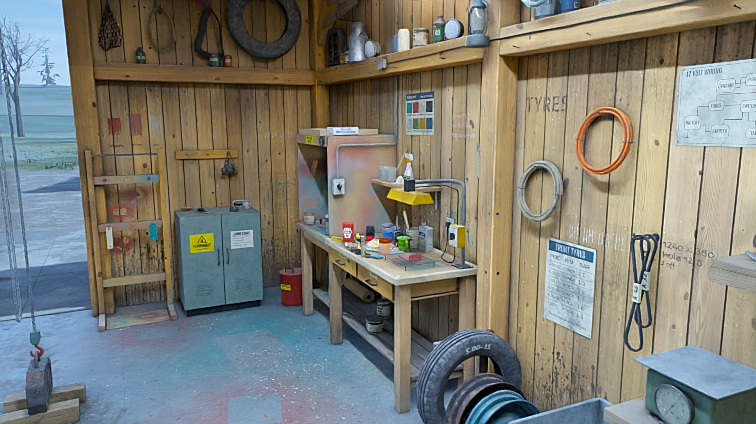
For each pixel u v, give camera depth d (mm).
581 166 2702
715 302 2148
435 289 3489
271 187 5803
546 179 2927
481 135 3177
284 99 5723
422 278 3297
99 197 4976
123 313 5182
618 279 2553
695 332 2232
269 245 5888
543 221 2972
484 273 3250
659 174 2321
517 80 3080
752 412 1653
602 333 2663
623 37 2336
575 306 2797
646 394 1769
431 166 3986
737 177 2039
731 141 2044
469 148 3543
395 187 3989
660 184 2321
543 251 2989
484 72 3109
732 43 2022
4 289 5919
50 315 5147
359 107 5072
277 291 5802
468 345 2874
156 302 5480
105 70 4888
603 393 2688
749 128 1985
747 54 1978
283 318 5028
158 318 5029
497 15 2972
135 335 4661
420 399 2863
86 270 6620
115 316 5106
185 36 5242
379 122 4713
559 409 2403
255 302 5333
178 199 5432
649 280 2360
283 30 5616
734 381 1627
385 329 4175
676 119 2236
